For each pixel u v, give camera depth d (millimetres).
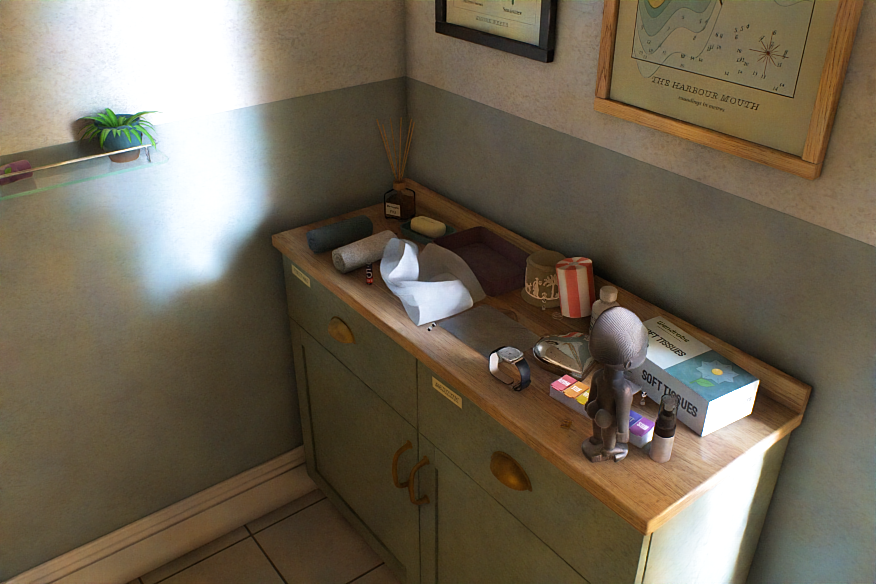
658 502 1095
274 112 1748
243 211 1801
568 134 1544
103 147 1470
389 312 1540
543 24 1474
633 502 1095
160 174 1642
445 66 1793
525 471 1299
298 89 1762
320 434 2060
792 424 1260
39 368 1649
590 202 1552
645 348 1083
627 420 1109
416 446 1601
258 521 2193
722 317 1376
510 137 1686
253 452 2119
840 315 1193
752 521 1372
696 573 1300
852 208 1127
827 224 1165
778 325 1288
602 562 1203
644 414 1265
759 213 1252
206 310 1847
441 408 1466
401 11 1846
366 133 1925
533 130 1620
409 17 1845
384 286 1630
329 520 2197
